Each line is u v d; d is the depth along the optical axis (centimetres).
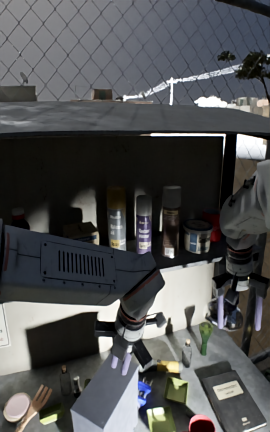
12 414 79.4
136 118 61.2
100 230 95.7
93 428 59.5
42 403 83.4
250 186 40.5
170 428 78.8
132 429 77.4
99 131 46.2
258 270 146.3
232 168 105.6
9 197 82.2
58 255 36.7
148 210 81.8
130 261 45.7
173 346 111.7
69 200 89.2
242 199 45.0
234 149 103.8
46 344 98.7
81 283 37.4
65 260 37.1
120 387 68.3
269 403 85.2
